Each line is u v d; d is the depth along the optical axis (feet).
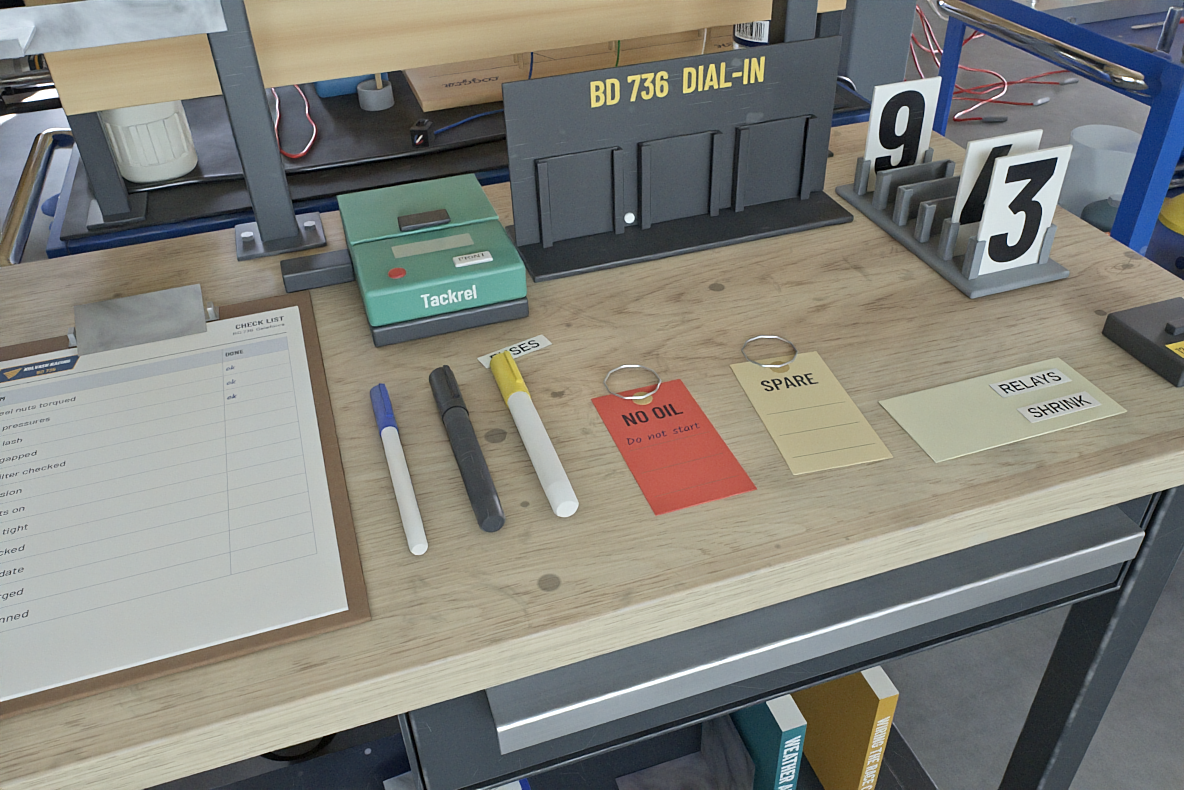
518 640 1.494
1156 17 4.923
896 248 2.441
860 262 2.390
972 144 2.181
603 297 2.297
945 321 2.165
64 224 2.859
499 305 2.192
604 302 2.279
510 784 3.695
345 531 1.679
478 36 2.890
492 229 2.286
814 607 1.856
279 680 1.445
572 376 2.044
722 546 1.634
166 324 2.201
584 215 2.472
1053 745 2.708
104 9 2.133
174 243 2.595
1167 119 3.918
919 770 3.713
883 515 1.681
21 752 1.361
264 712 1.404
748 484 1.752
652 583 1.573
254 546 1.648
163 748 1.378
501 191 2.788
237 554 1.635
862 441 1.838
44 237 9.182
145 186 3.006
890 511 1.688
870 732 3.166
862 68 4.490
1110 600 2.367
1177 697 4.748
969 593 1.900
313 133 3.371
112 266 2.503
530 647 1.510
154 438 1.896
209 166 3.169
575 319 2.223
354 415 1.960
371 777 3.755
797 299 2.261
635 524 1.683
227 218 2.884
